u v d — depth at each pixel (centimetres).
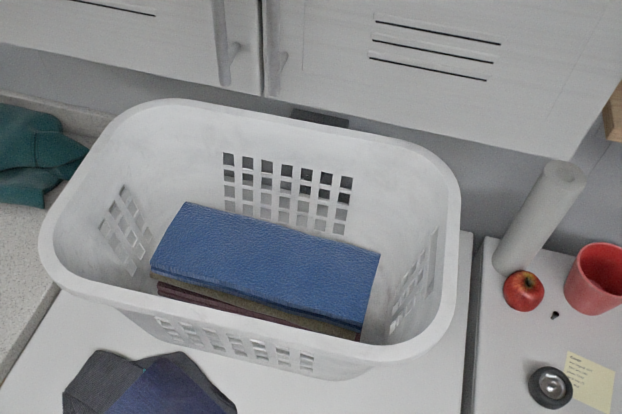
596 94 47.9
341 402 79.8
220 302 85.6
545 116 50.9
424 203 80.5
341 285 81.3
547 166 78.3
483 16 44.9
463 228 116.5
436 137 98.5
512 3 43.4
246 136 84.1
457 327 88.3
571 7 42.4
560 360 85.5
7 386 79.1
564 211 79.6
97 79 110.3
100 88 112.2
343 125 99.4
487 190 105.6
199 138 86.5
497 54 47.2
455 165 102.7
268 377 81.7
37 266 101.1
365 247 94.5
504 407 80.4
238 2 50.2
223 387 80.4
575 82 47.5
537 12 43.4
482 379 83.0
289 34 51.5
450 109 53.3
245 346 73.5
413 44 48.4
